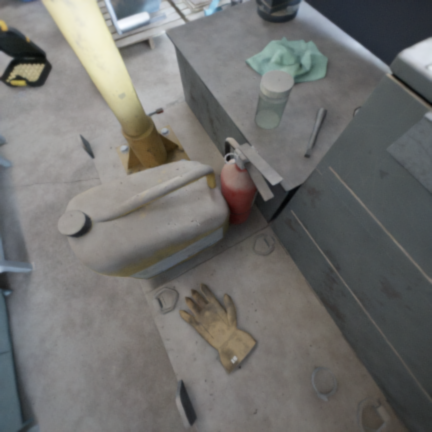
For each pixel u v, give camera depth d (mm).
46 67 1928
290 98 562
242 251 695
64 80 1932
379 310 394
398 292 329
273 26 679
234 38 662
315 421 532
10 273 1301
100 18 399
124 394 1064
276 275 664
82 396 1065
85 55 425
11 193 1509
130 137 654
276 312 625
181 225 473
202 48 648
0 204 1479
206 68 614
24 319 1203
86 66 452
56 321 1195
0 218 1440
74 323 1189
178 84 1873
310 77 587
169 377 1085
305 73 593
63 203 1469
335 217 381
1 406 929
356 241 361
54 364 1119
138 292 1240
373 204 293
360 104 548
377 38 675
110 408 1044
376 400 544
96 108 1793
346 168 306
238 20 696
